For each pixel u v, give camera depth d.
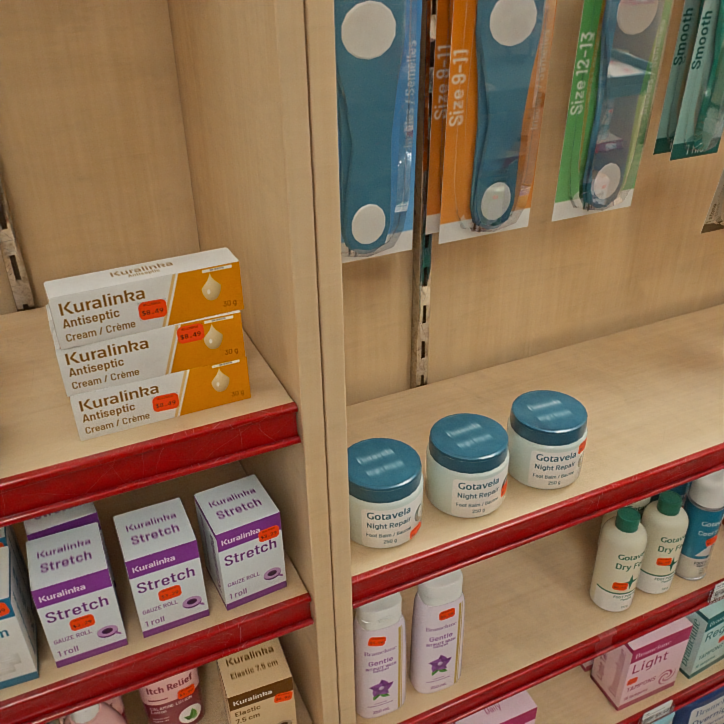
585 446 0.878
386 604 0.789
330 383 0.579
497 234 0.951
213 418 0.571
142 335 0.530
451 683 0.899
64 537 0.632
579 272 1.042
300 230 0.508
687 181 1.048
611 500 0.834
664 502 0.959
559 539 1.113
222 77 0.567
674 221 1.074
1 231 0.686
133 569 0.615
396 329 0.954
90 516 0.657
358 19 0.587
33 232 0.715
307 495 0.625
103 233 0.743
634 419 0.921
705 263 1.145
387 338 0.954
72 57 0.660
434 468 0.764
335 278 0.537
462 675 0.921
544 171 0.935
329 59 0.462
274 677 0.762
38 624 0.670
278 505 0.735
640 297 1.119
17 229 0.707
